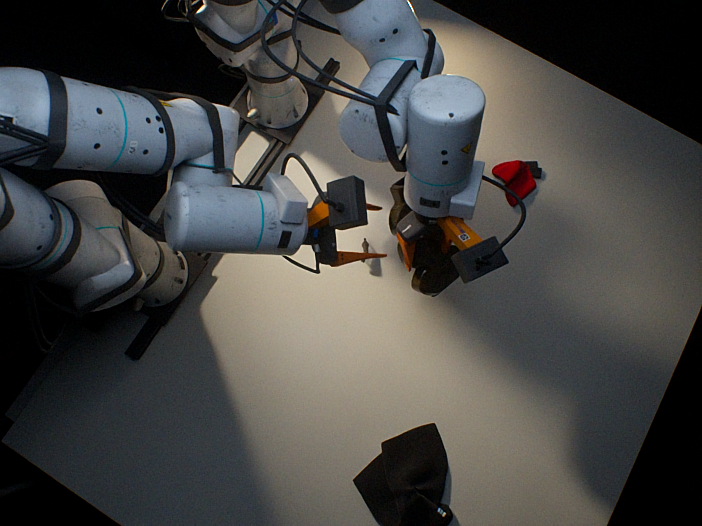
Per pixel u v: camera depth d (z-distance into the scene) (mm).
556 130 1343
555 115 1354
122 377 1168
